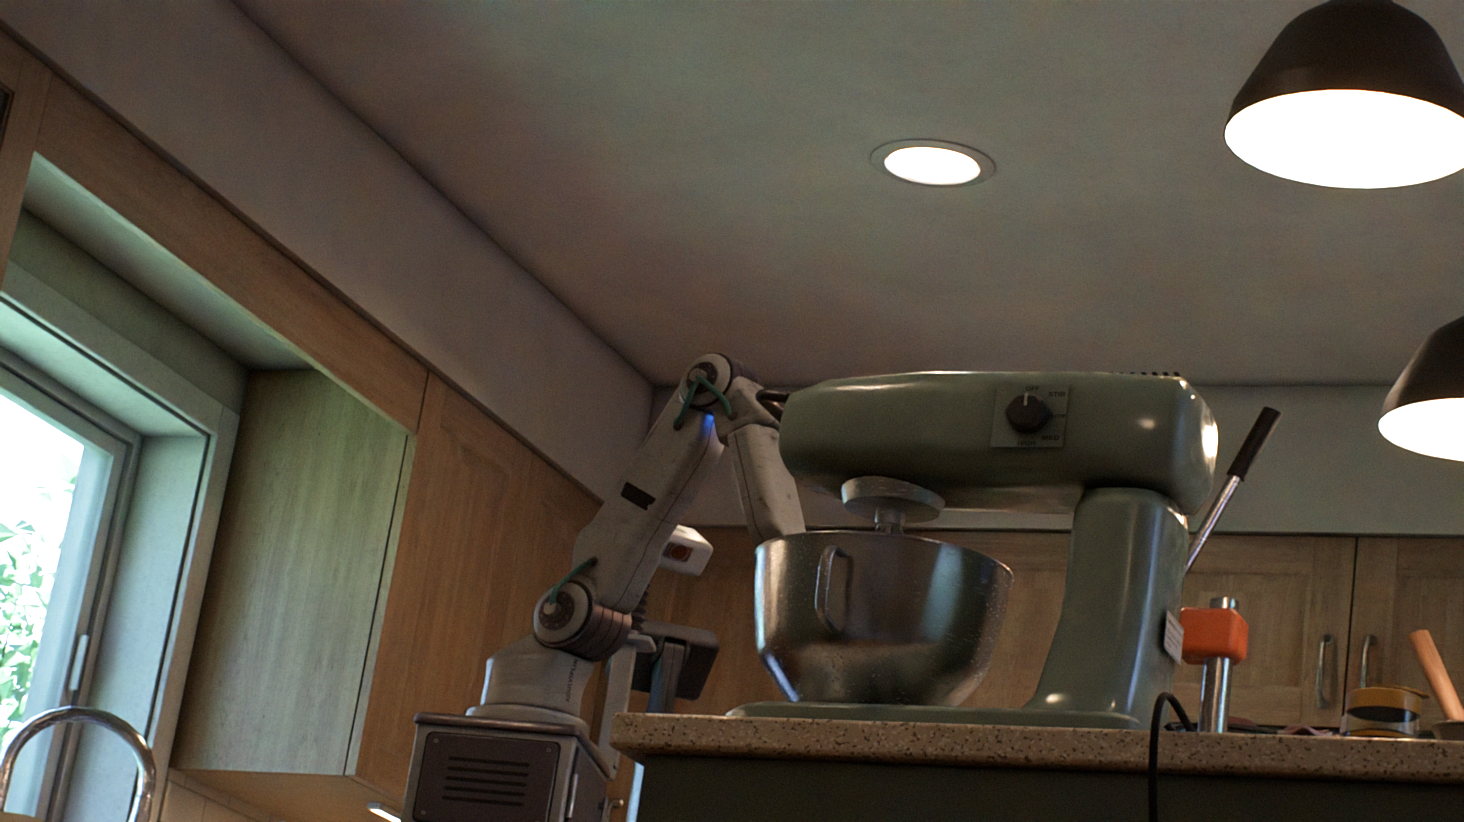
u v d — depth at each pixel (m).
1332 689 5.766
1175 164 5.084
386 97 5.184
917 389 2.803
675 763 2.655
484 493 5.746
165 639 5.416
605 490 6.194
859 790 2.595
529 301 5.875
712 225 5.554
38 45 4.421
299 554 5.490
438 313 5.539
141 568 5.478
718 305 5.929
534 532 5.937
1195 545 3.648
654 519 3.402
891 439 2.795
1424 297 5.501
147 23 4.677
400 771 5.452
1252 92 3.049
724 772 2.638
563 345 6.013
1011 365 6.060
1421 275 5.408
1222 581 5.912
